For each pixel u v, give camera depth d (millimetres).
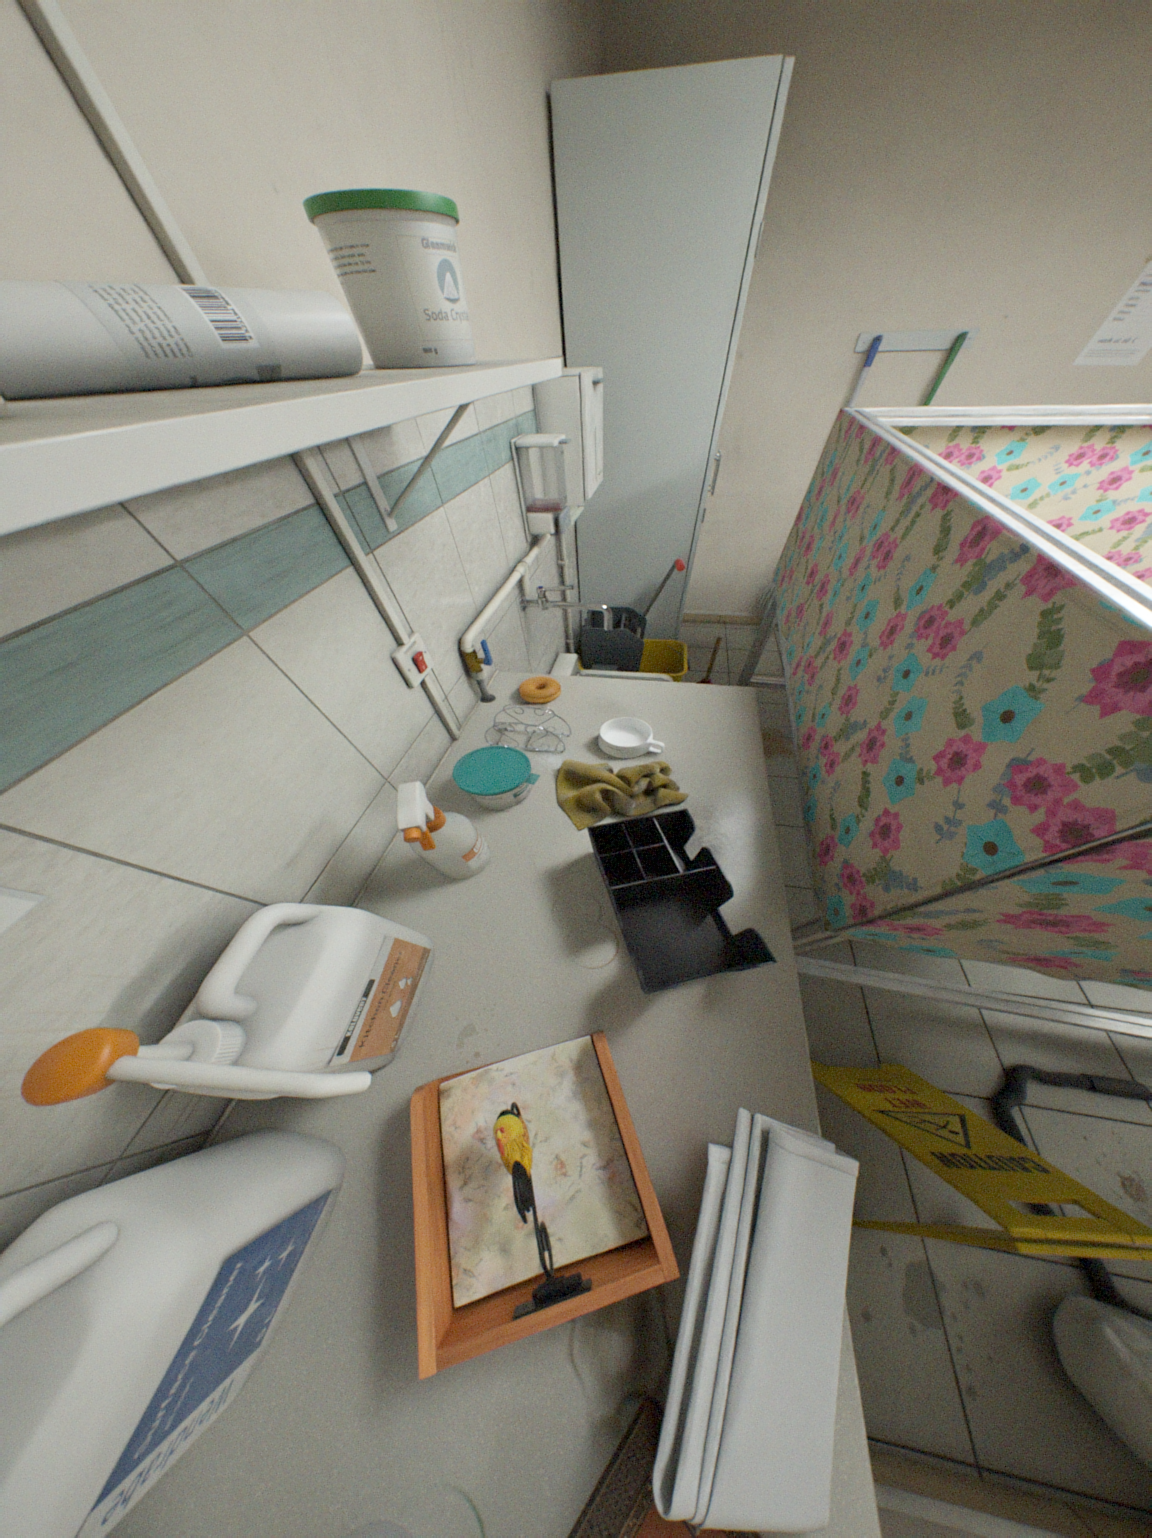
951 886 399
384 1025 435
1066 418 1038
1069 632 329
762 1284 311
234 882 424
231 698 394
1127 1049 1100
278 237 384
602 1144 405
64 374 201
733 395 1779
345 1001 368
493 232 752
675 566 1641
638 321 1136
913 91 1166
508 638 1101
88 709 294
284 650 443
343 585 511
